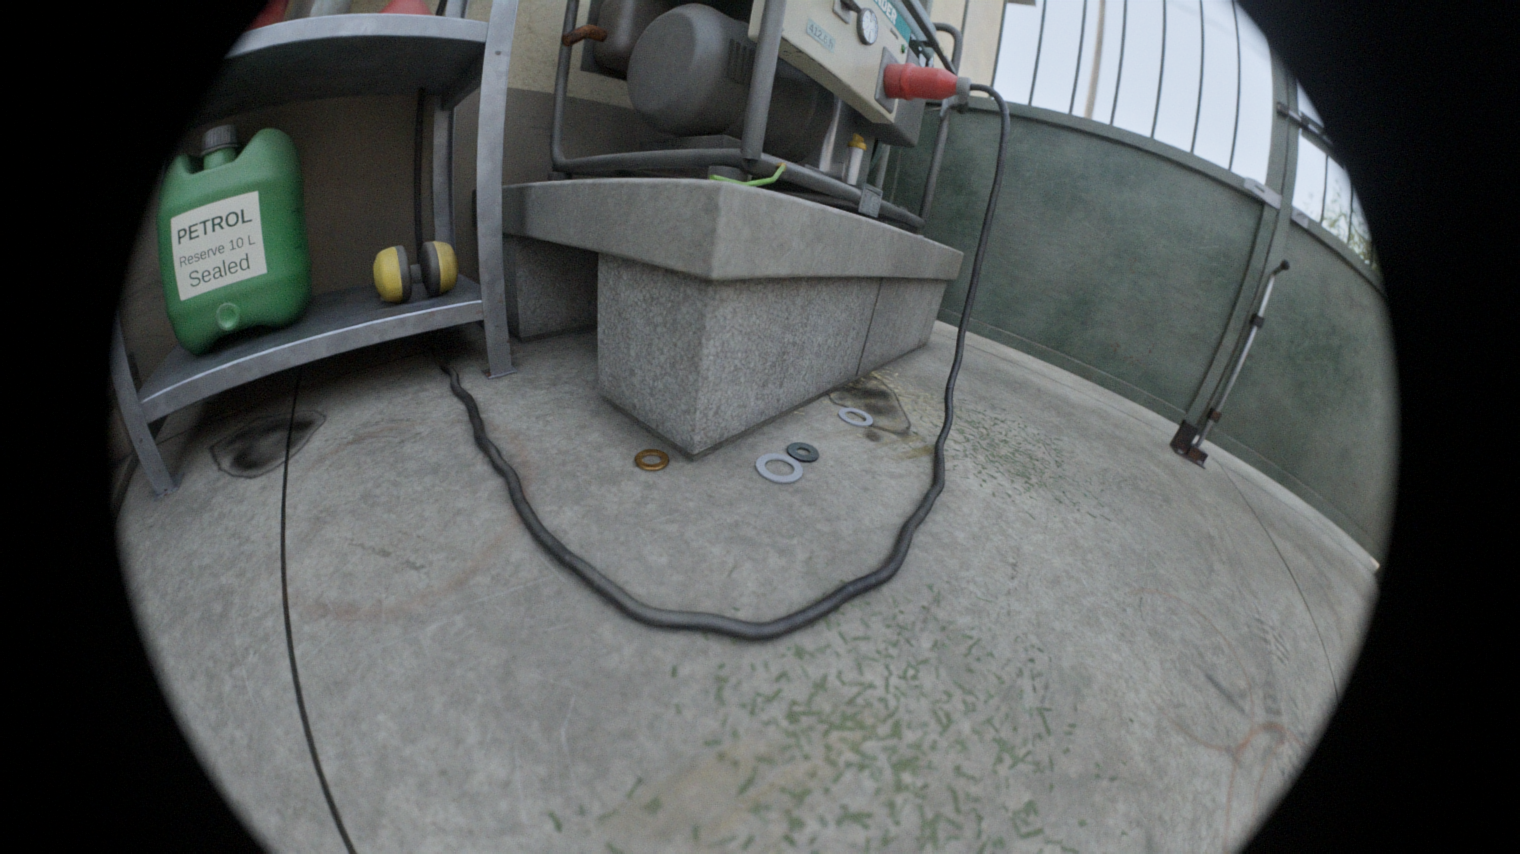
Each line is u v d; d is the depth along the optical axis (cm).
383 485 30.9
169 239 12.8
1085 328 88.7
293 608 17.7
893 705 22.5
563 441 42.9
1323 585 30.1
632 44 50.9
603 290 43.8
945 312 112.1
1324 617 23.4
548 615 24.7
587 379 57.3
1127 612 29.9
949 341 119.5
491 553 28.0
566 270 66.7
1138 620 28.9
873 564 34.0
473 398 46.1
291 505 24.9
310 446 32.3
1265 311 52.6
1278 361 52.8
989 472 51.1
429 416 42.3
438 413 43.2
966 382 84.8
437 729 15.8
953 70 65.5
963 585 32.6
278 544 21.2
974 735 20.5
